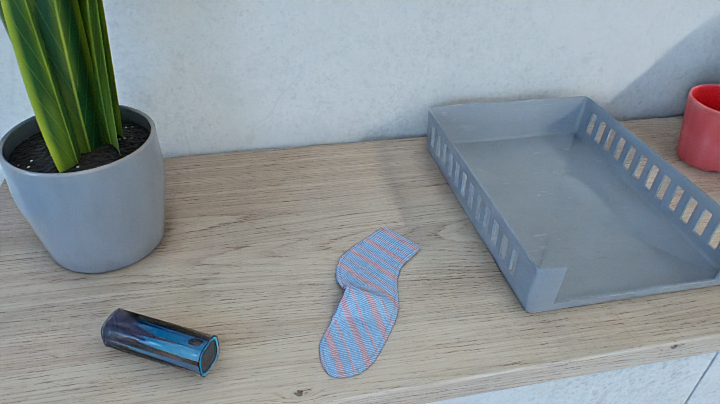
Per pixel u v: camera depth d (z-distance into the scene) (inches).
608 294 23.02
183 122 30.71
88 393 19.01
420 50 31.23
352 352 20.64
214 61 29.09
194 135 31.31
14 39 17.89
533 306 22.30
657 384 24.99
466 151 32.42
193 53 28.62
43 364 19.89
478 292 23.51
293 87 30.89
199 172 30.00
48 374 19.56
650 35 33.91
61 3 18.46
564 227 27.01
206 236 25.80
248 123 31.59
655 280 24.25
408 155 32.14
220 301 22.60
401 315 22.33
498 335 21.68
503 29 31.57
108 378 19.52
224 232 26.07
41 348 20.44
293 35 29.19
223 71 29.51
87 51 20.36
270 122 31.85
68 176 20.11
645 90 36.29
